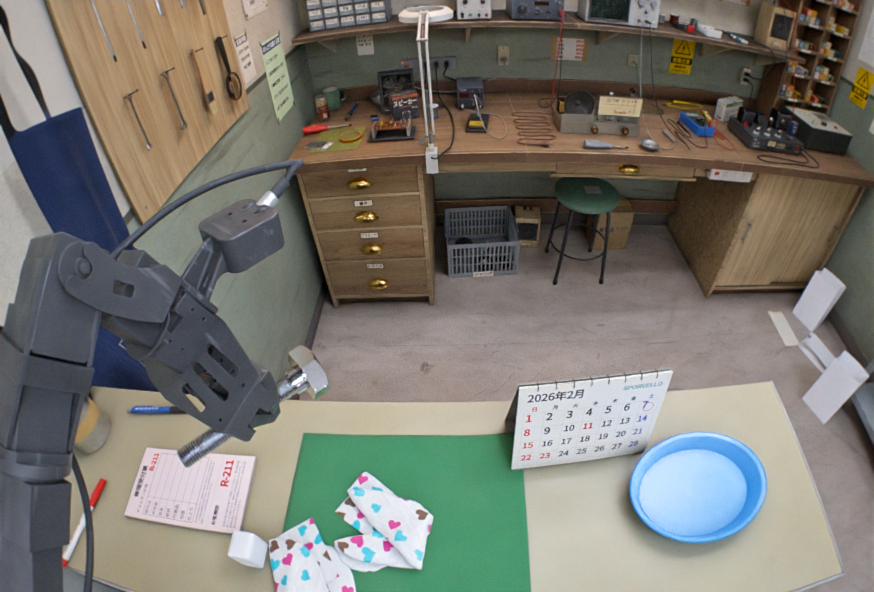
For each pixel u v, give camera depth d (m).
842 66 1.350
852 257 1.527
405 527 0.443
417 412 0.569
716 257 1.781
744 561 0.378
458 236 2.300
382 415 0.569
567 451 0.486
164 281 0.221
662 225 2.316
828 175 1.307
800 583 0.340
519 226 2.158
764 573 0.361
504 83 1.812
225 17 1.015
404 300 2.017
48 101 0.501
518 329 1.857
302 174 1.530
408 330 1.897
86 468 0.512
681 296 1.917
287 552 0.429
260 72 1.307
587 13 1.345
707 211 1.835
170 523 0.457
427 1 1.583
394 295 1.955
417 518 0.451
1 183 0.432
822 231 1.571
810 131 1.384
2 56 0.391
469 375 1.710
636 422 0.466
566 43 1.670
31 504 0.138
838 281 1.535
